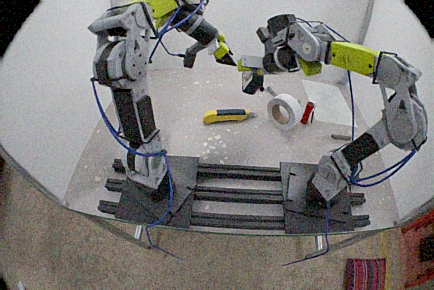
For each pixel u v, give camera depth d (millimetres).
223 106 715
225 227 465
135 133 332
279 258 1180
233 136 633
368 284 919
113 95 283
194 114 693
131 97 274
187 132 645
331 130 655
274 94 737
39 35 250
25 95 291
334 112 713
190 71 864
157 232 1281
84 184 538
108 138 641
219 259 1187
